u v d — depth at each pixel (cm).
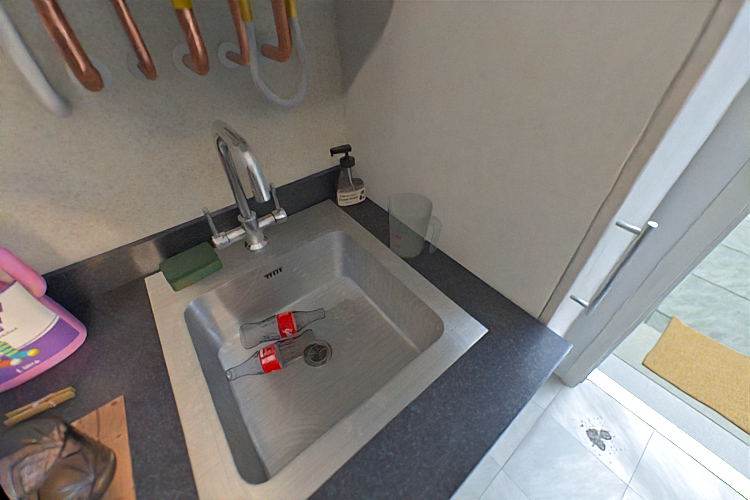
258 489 33.8
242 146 38.4
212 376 48.3
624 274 94.0
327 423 51.8
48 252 49.3
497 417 39.2
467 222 54.7
